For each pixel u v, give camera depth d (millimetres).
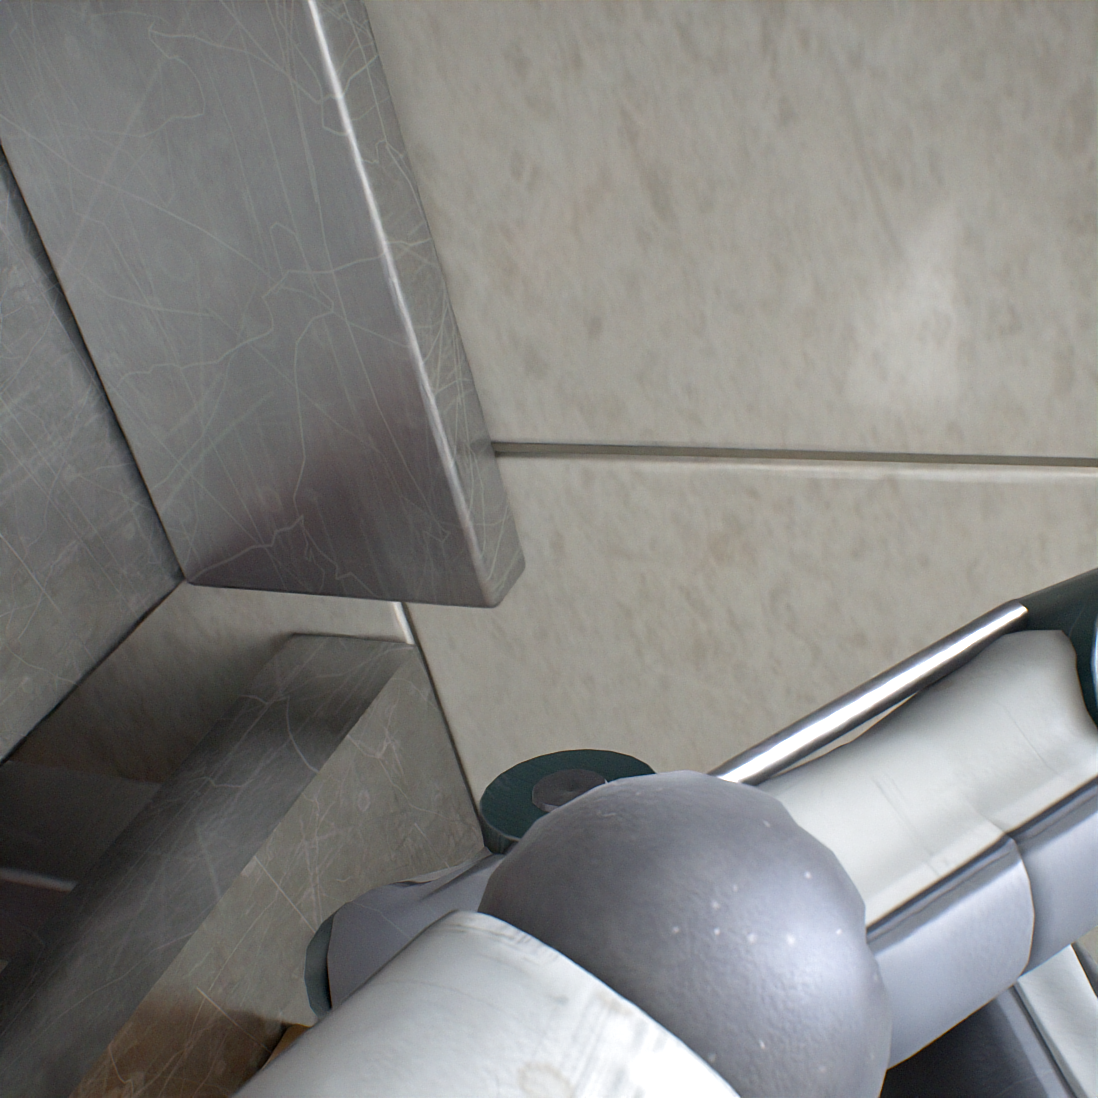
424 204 332
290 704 400
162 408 370
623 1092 71
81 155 336
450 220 332
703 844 79
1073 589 96
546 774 129
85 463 373
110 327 362
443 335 337
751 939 77
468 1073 71
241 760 385
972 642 96
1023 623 98
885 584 339
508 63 305
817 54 279
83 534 374
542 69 303
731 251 309
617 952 76
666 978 75
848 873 83
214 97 313
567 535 368
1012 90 269
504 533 364
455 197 328
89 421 374
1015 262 286
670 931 76
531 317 337
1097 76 262
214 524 386
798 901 79
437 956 78
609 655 385
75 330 368
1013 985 97
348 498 362
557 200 318
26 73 329
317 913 377
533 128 311
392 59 315
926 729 90
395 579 371
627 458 350
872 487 326
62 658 370
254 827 363
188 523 390
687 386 331
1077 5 257
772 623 358
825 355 313
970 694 91
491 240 330
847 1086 78
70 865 416
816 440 326
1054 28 260
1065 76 264
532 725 411
